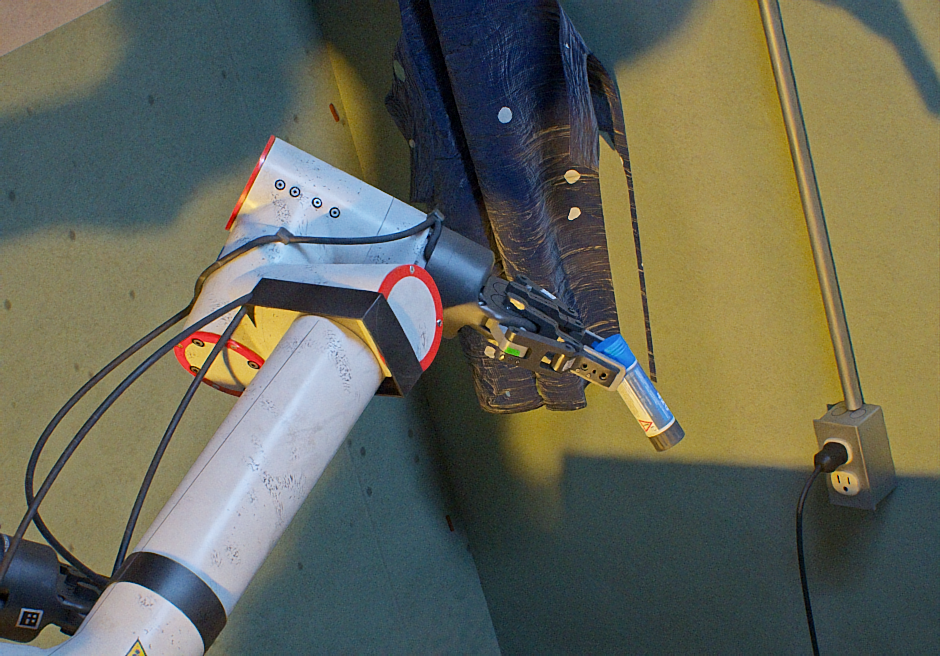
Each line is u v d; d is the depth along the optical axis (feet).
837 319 9.226
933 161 8.702
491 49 9.440
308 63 10.363
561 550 10.912
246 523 5.701
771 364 9.622
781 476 9.856
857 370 9.356
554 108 9.664
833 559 9.878
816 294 9.317
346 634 10.814
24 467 9.539
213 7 9.983
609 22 9.368
